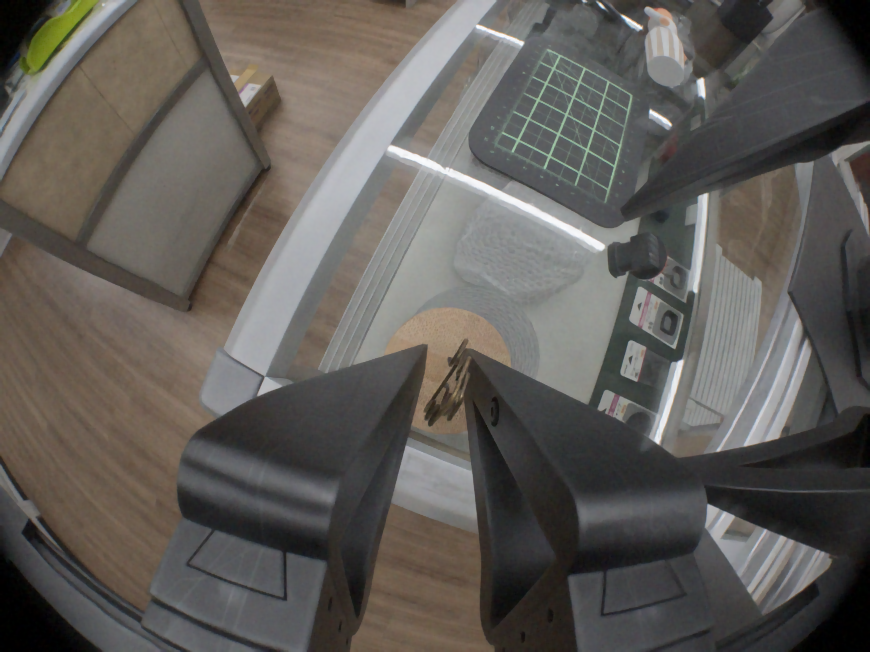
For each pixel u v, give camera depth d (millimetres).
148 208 705
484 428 87
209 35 565
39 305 979
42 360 943
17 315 943
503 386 74
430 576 1009
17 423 849
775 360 217
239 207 1159
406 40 1371
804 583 171
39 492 810
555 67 273
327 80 1289
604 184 253
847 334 221
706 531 170
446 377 107
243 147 982
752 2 283
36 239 374
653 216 613
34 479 817
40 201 359
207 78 666
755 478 53
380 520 67
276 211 1170
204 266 1110
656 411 554
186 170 784
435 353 116
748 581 175
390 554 1012
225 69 694
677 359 575
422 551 1024
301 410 50
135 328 1041
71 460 895
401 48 1357
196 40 548
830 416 214
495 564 61
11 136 216
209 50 599
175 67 544
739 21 343
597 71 279
